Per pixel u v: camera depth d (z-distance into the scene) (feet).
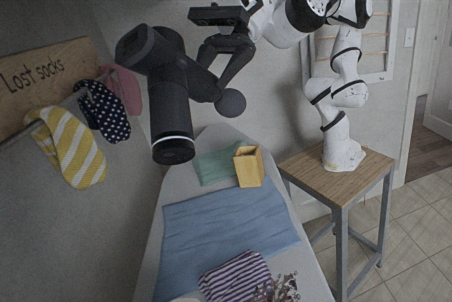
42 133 1.477
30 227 1.447
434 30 11.963
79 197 1.920
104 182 2.303
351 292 3.918
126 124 2.153
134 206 2.781
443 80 8.842
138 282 1.650
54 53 1.921
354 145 3.497
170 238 1.948
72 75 2.087
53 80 1.840
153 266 1.745
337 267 3.399
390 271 4.670
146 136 3.615
